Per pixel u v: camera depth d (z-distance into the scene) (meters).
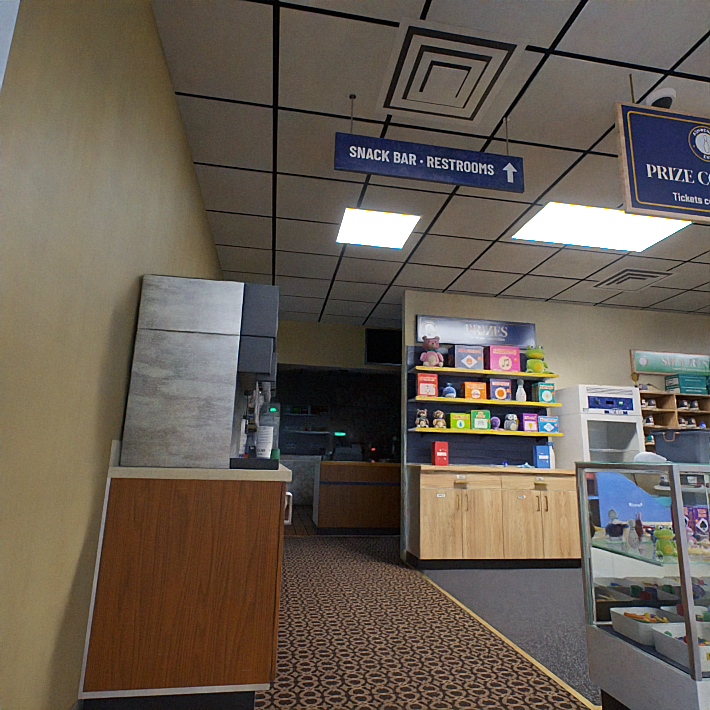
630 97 2.429
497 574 4.164
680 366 5.581
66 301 1.386
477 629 2.768
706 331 5.792
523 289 5.128
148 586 1.768
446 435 4.955
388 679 2.102
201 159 3.035
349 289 5.271
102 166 1.588
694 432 1.947
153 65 2.082
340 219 3.743
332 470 6.220
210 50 2.218
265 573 1.844
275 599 1.842
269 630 1.806
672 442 2.025
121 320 1.875
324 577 3.890
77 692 1.662
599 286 4.962
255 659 1.778
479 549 4.316
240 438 2.641
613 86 2.362
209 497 1.866
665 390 5.440
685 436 1.981
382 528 6.215
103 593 1.739
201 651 1.754
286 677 2.094
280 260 4.549
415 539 4.383
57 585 1.446
